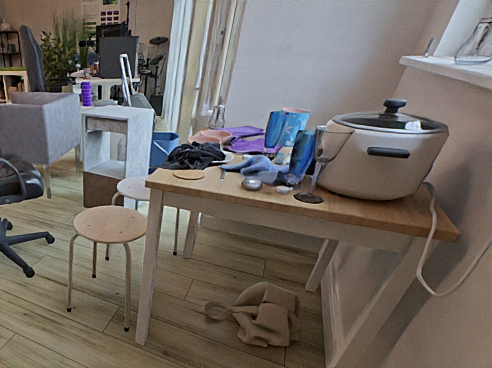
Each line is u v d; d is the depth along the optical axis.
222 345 1.342
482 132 0.743
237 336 1.380
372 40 1.404
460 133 0.831
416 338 0.760
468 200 0.721
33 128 2.382
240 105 1.768
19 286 1.710
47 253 1.973
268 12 1.534
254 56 1.638
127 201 2.288
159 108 5.336
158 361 1.284
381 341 0.915
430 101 1.058
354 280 1.257
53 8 6.651
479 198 0.687
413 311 0.804
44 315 1.521
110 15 6.157
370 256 1.172
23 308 1.566
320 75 1.544
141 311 1.256
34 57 3.491
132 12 5.950
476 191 0.703
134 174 2.245
